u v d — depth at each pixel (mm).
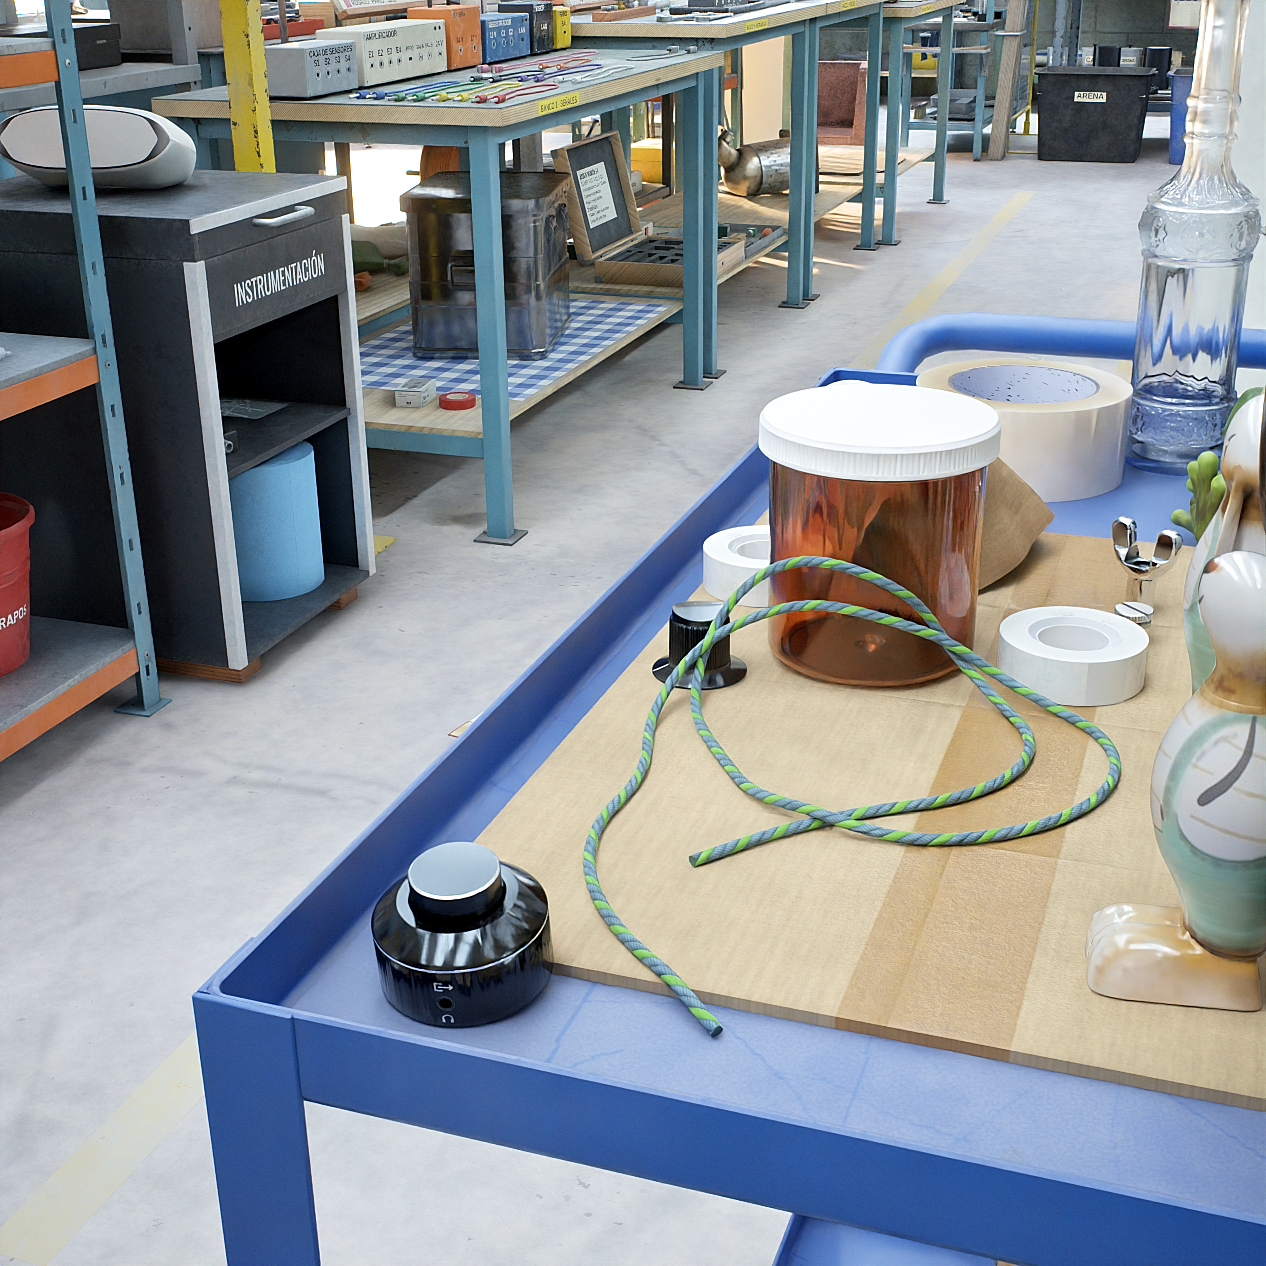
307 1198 461
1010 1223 389
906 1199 396
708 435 3934
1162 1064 450
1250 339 1057
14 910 2080
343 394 2895
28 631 2468
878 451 623
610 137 4736
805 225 5216
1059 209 6826
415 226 3637
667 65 3703
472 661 2758
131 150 2544
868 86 5861
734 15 4374
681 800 587
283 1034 442
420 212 3613
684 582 789
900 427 646
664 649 707
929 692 666
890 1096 446
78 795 2351
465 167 4314
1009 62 7985
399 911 477
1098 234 6295
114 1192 1617
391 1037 431
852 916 518
